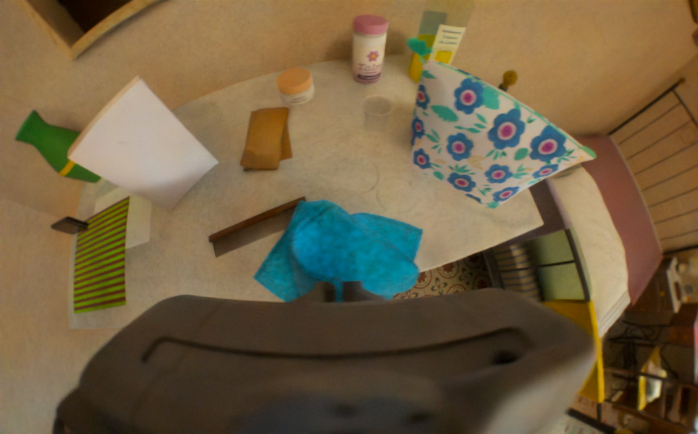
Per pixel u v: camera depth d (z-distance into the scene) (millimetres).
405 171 311
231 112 352
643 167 763
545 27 332
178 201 294
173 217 285
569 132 1032
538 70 502
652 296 630
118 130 148
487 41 405
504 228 285
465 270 1159
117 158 164
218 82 381
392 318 80
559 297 487
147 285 249
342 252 241
